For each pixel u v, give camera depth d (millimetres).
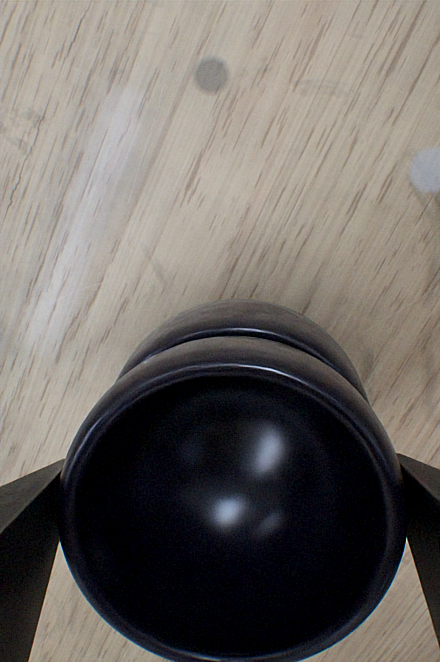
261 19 167
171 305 198
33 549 104
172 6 168
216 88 174
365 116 174
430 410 203
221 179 183
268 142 178
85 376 209
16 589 94
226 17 168
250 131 178
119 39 172
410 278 189
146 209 188
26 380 211
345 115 174
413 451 209
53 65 175
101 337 203
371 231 185
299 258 189
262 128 177
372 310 193
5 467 224
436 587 100
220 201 185
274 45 169
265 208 185
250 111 176
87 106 179
